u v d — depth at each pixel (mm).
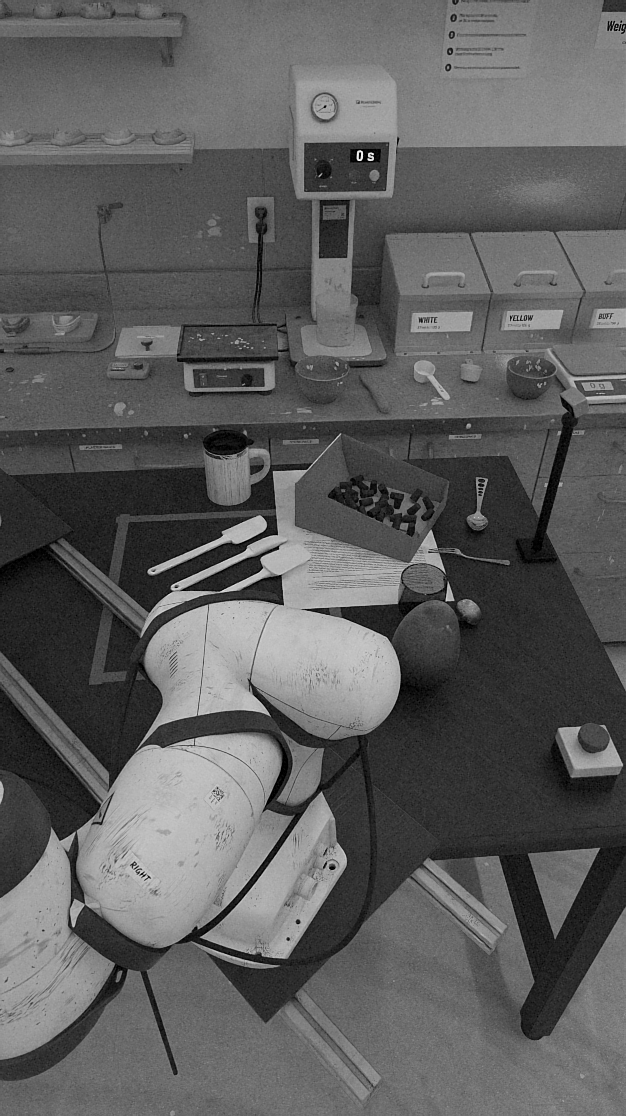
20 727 1143
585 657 1258
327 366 1810
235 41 1795
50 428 1686
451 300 1889
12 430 1681
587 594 2172
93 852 506
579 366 1828
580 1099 1522
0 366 1902
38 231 2031
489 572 1413
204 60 1815
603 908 1216
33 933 469
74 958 499
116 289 2123
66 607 1334
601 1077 1550
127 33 1597
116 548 1454
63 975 493
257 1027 1613
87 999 514
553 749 1106
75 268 2099
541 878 1862
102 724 1148
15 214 2000
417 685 1152
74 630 1293
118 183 1969
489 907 1808
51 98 1842
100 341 2012
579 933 1283
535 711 1174
